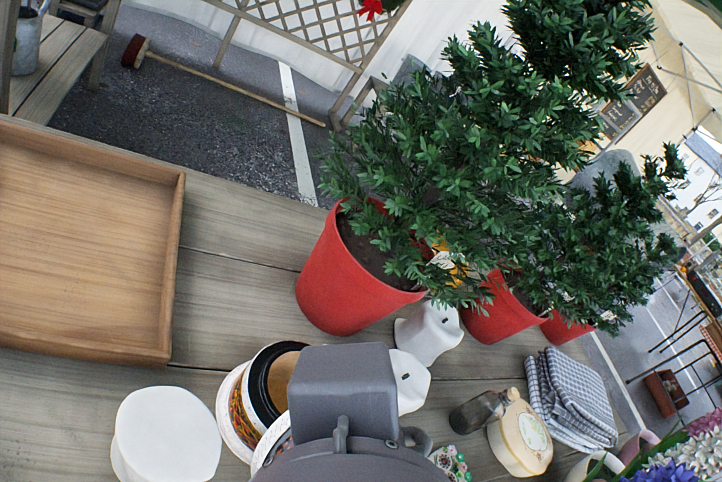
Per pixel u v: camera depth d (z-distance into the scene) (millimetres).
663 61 3101
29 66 1023
